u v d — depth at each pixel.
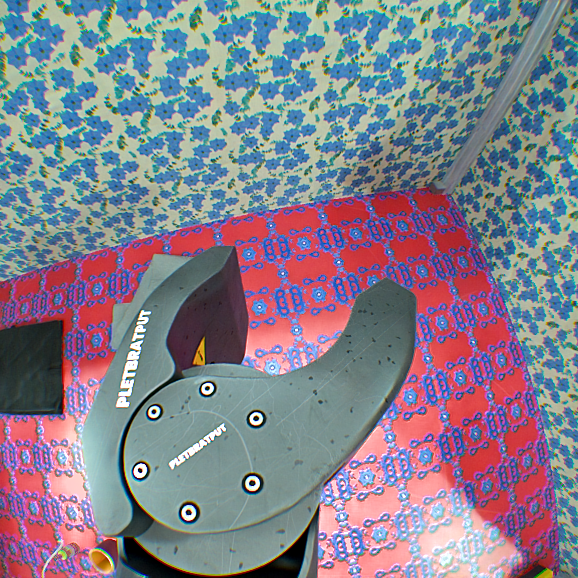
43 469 0.408
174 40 0.253
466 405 0.466
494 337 0.514
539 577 0.268
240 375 0.091
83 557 0.343
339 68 0.336
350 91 0.376
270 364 0.503
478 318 0.530
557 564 0.297
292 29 0.273
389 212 0.626
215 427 0.066
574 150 0.291
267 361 0.505
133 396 0.072
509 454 0.421
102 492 0.052
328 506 0.408
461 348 0.508
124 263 0.580
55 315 0.534
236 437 0.064
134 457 0.059
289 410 0.069
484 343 0.510
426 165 0.575
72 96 0.269
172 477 0.056
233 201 0.571
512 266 0.500
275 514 0.051
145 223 0.559
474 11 0.244
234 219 0.618
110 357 0.504
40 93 0.244
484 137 0.471
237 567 0.050
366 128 0.454
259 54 0.298
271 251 0.587
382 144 0.497
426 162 0.565
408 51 0.315
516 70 0.317
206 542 0.055
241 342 0.160
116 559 0.325
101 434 0.063
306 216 0.620
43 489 0.391
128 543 0.064
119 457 0.059
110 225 0.530
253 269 0.572
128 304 0.540
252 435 0.065
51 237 0.499
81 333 0.520
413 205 0.636
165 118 0.354
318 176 0.555
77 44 0.213
